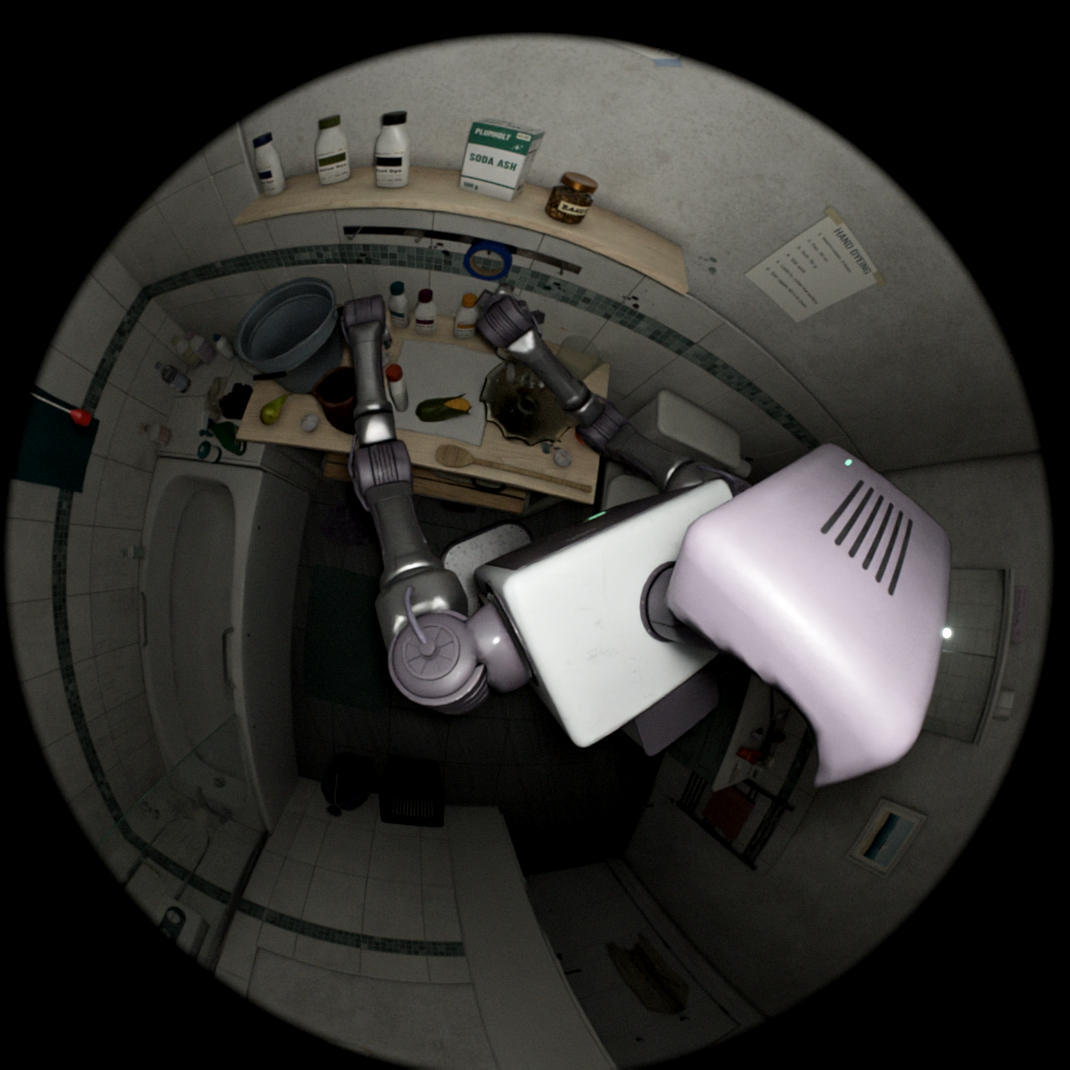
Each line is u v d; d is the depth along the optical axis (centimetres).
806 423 83.1
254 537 87.2
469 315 67.8
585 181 24.9
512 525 139.5
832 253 21.7
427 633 28.8
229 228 22.8
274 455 91.1
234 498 81.6
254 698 91.1
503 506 144.8
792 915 46.4
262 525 93.4
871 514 9.6
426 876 93.1
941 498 51.9
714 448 101.1
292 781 116.8
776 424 92.7
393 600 31.9
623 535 27.8
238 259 35.1
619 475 137.7
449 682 26.6
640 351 81.2
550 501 108.7
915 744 44.2
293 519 119.8
